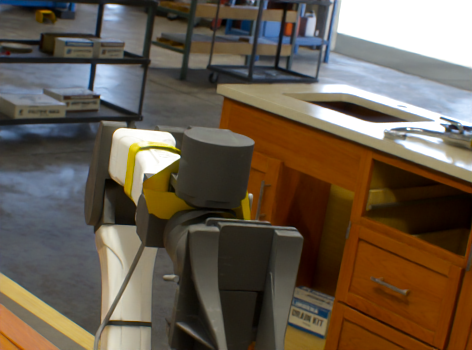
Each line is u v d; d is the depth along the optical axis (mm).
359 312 3087
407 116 3522
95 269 4511
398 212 3224
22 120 6320
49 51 6703
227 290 802
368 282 3062
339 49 13405
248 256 797
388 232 3016
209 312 758
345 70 11611
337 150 3141
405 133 3120
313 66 11529
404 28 17751
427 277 2905
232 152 851
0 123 6225
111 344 1138
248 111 3407
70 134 6811
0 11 12215
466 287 2803
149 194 898
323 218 3967
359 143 3077
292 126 3269
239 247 794
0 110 6580
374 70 11984
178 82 9276
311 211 3911
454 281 2830
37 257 4542
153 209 913
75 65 9356
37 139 6555
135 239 1170
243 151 857
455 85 11842
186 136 863
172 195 892
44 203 5304
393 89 10799
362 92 3764
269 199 3330
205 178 855
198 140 852
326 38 13020
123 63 6689
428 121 3460
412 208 3265
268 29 11336
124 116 6814
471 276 2789
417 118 3493
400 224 3248
